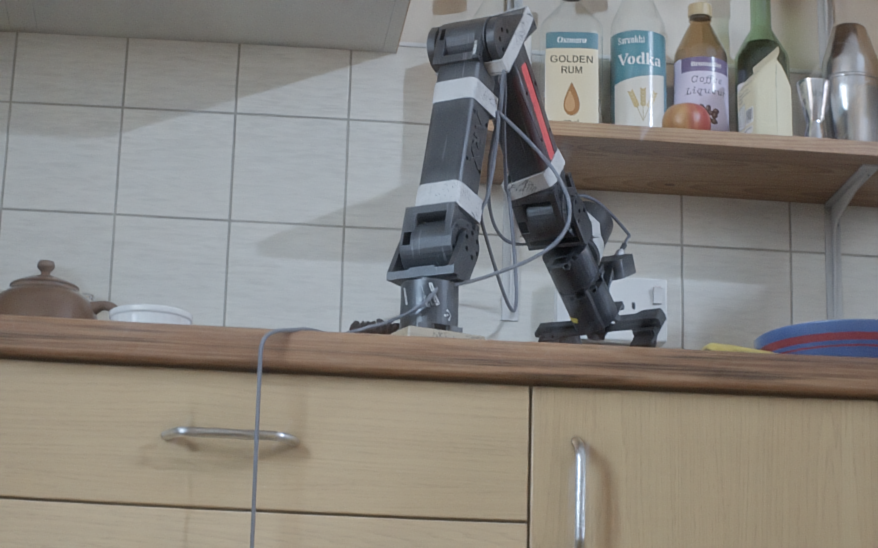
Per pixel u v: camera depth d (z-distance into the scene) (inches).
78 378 84.26
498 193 112.99
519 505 84.86
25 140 110.95
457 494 84.71
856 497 86.43
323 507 84.00
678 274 112.90
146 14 109.71
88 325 84.05
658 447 86.09
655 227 113.44
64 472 83.23
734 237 113.78
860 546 85.91
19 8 109.10
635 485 85.58
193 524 83.27
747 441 86.55
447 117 92.64
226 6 108.48
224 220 111.00
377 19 109.80
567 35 111.43
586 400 86.27
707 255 113.35
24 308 94.14
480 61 93.88
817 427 87.02
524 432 85.66
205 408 84.51
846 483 86.54
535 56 115.23
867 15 118.16
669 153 107.26
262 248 110.83
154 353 84.04
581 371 85.73
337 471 84.43
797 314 113.05
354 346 84.99
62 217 110.10
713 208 114.08
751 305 112.90
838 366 86.95
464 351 85.42
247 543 83.31
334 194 112.00
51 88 111.84
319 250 111.13
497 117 93.83
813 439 86.87
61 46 112.51
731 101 115.80
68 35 112.71
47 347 83.63
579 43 111.29
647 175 110.83
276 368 84.93
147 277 109.77
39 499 83.28
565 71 110.90
